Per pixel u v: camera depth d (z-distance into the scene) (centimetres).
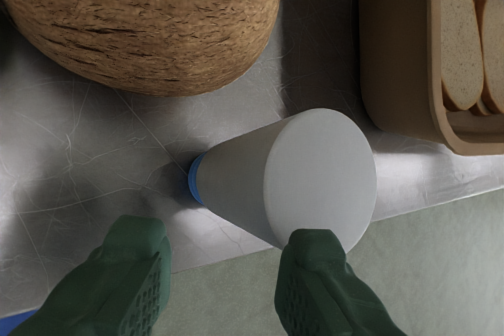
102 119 18.4
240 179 12.8
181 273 107.4
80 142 17.8
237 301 118.5
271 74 24.4
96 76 13.5
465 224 202.0
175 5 10.7
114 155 18.8
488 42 35.9
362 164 13.7
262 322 124.3
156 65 12.4
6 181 16.2
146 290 8.2
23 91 16.5
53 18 11.2
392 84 24.9
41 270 17.0
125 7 10.6
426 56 21.7
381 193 31.1
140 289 7.6
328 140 12.6
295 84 25.6
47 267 17.1
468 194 39.6
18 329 6.2
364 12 27.8
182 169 20.9
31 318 6.5
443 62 29.6
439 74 21.0
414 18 22.6
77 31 11.3
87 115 18.0
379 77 26.3
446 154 37.0
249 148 13.0
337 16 27.8
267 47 24.2
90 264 8.5
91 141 18.1
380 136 30.9
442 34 29.5
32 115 16.7
